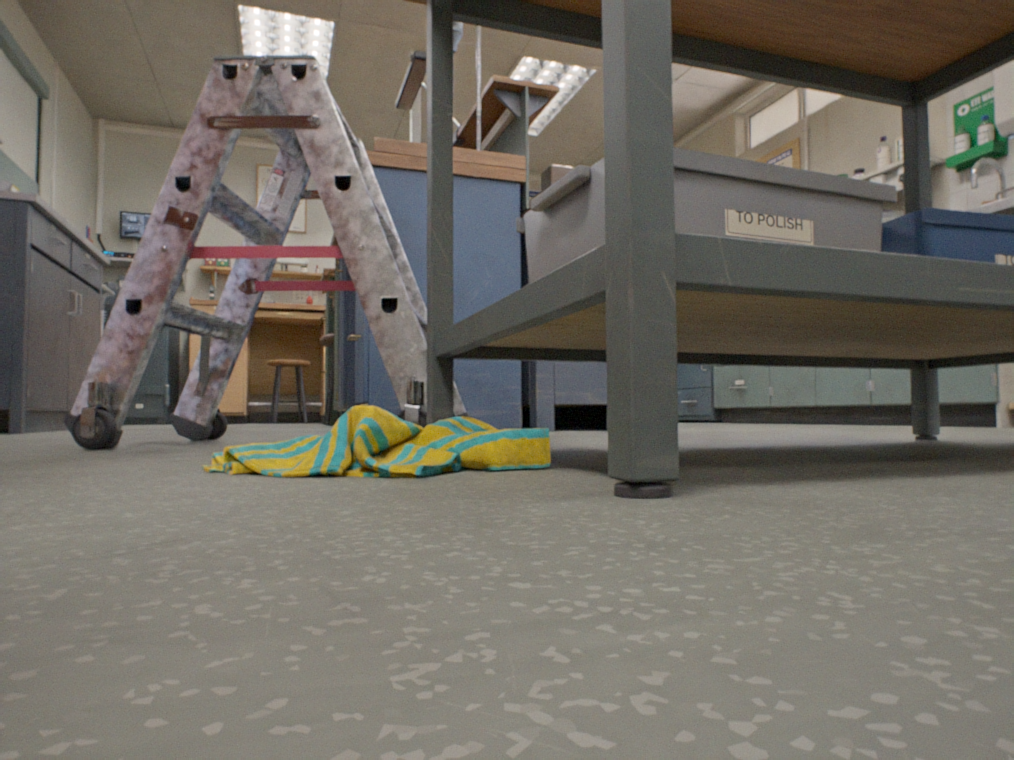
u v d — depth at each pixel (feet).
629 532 1.119
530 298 2.268
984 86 10.768
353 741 0.405
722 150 17.275
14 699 0.468
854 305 2.430
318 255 4.306
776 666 0.522
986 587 0.755
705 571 0.839
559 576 0.817
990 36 4.401
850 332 3.239
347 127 5.087
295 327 18.932
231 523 1.234
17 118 12.765
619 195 1.624
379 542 1.042
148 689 0.484
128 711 0.448
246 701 0.463
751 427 9.809
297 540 1.062
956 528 1.142
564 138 19.140
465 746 0.398
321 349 18.707
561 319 2.749
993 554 0.931
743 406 13.436
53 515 1.346
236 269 5.495
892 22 4.237
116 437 4.202
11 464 2.820
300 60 4.258
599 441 4.941
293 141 5.329
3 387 7.941
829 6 4.068
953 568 0.848
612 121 1.663
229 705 0.457
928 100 4.950
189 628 0.623
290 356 18.850
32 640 0.592
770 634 0.598
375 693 0.475
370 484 1.924
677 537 1.072
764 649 0.560
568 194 2.696
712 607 0.683
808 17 4.179
